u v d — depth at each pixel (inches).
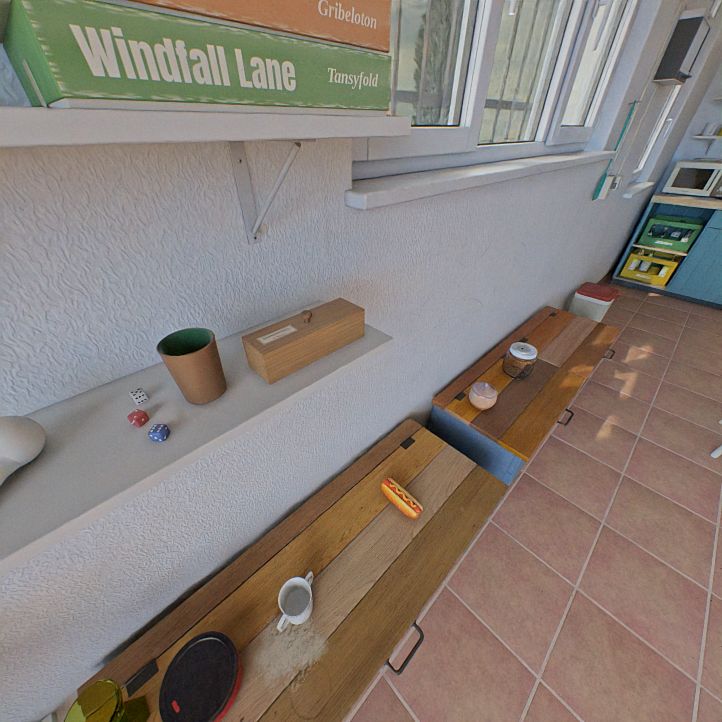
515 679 39.56
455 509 38.76
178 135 9.20
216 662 25.60
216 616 30.31
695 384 84.75
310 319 20.20
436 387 56.36
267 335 18.63
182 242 18.12
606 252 115.75
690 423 73.62
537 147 49.83
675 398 80.40
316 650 28.31
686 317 114.46
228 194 18.68
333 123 12.32
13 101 12.02
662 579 48.28
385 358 39.60
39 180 13.35
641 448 67.92
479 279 48.73
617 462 65.10
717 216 108.77
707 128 112.19
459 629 43.50
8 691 23.19
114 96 8.03
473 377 59.15
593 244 94.38
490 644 42.23
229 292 21.43
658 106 76.59
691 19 57.76
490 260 48.46
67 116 7.60
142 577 27.42
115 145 14.47
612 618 44.45
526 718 36.95
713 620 44.26
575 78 46.76
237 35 9.19
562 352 65.67
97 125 8.00
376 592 31.86
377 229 28.58
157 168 15.88
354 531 36.66
